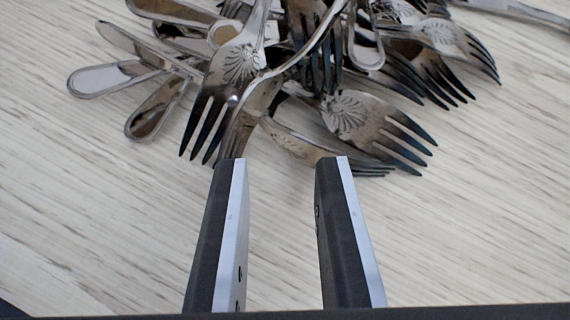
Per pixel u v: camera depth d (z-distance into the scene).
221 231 0.094
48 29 0.228
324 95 0.205
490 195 0.216
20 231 0.187
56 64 0.221
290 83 0.210
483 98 0.238
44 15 0.231
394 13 0.221
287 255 0.195
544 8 0.269
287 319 0.062
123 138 0.209
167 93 0.215
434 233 0.205
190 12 0.204
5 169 0.197
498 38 0.256
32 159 0.200
